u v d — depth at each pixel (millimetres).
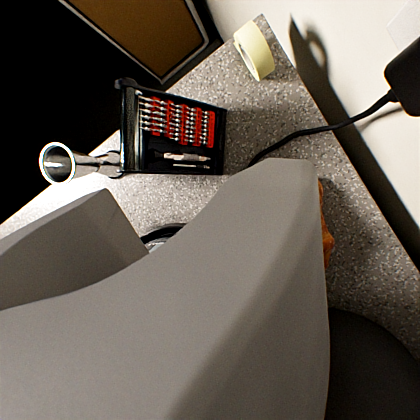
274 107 282
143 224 354
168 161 261
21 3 1382
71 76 1369
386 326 286
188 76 304
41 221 87
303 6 247
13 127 1537
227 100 296
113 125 1344
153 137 243
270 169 73
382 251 275
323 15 222
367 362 219
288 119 280
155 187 340
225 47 287
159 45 989
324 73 285
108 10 738
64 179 272
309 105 272
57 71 1388
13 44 1439
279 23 332
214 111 285
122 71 1281
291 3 268
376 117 232
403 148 220
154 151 232
